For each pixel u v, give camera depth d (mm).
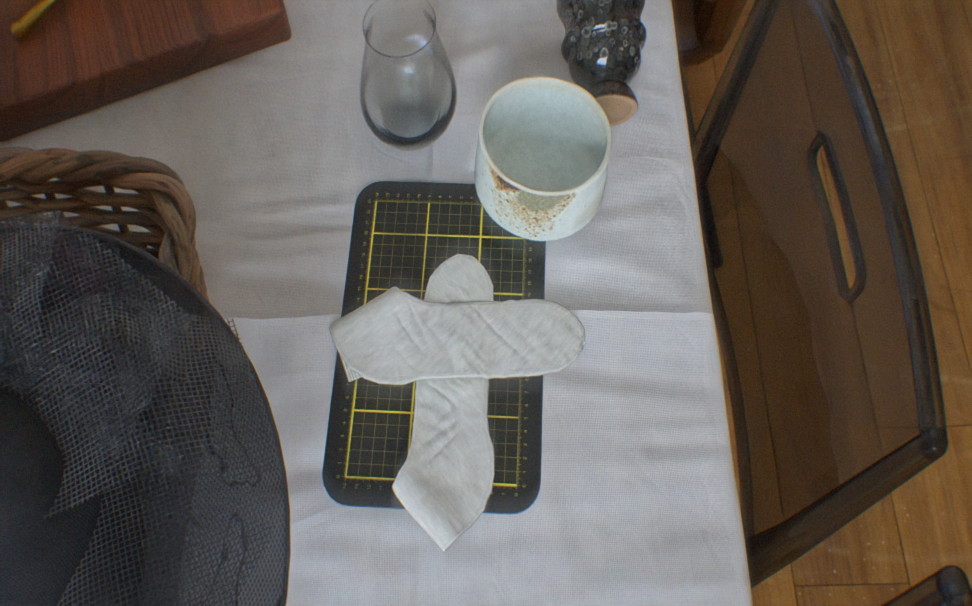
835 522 1486
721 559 712
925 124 1809
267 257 844
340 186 874
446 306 807
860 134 1805
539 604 705
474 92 916
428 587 713
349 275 829
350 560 724
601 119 810
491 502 736
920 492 1502
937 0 1942
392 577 717
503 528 730
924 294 1653
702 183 1578
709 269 1690
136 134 909
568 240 840
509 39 943
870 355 1607
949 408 1561
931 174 1760
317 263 839
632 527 726
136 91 923
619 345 793
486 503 736
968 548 1462
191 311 602
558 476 747
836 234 1712
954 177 1755
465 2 967
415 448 751
